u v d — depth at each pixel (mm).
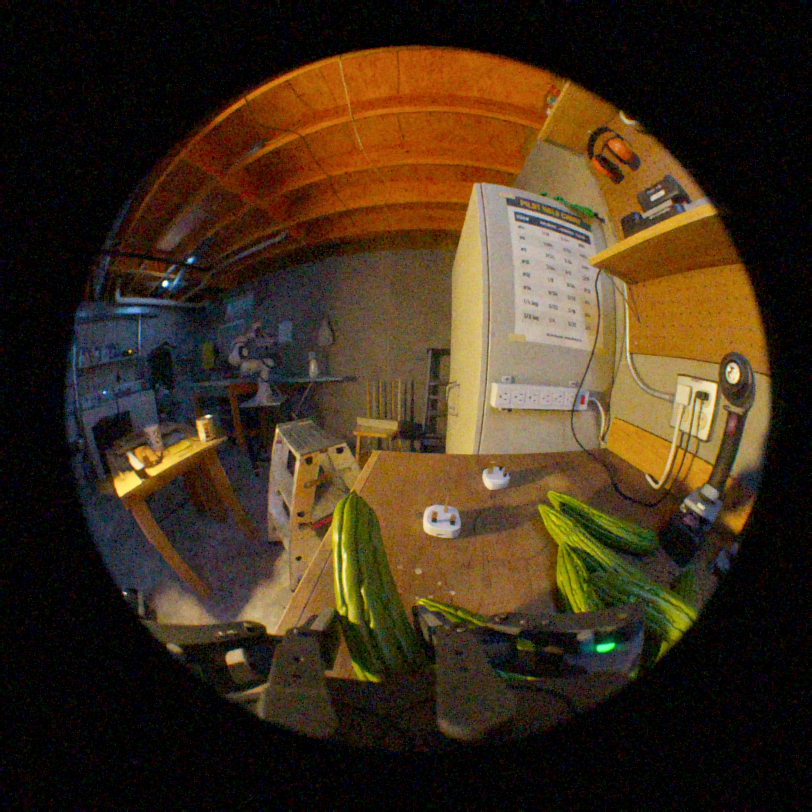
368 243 1903
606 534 142
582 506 187
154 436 438
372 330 2077
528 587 128
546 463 370
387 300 1997
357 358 2153
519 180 656
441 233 1811
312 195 1007
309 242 1497
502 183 904
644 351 273
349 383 2220
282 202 935
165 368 1621
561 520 170
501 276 381
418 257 1869
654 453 237
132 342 932
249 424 2138
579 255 342
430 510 237
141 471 256
